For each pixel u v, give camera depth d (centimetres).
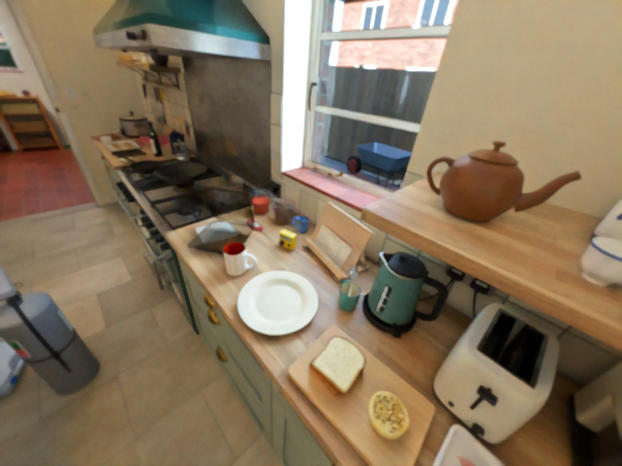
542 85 54.2
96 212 287.3
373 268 101.7
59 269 207.0
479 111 63.7
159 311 179.5
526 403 45.3
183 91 191.7
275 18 102.7
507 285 35.2
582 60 49.2
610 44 46.3
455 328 79.3
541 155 58.0
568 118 53.1
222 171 182.8
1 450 111.1
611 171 51.1
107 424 121.9
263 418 99.1
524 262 37.6
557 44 50.9
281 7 98.6
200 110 182.1
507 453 52.8
